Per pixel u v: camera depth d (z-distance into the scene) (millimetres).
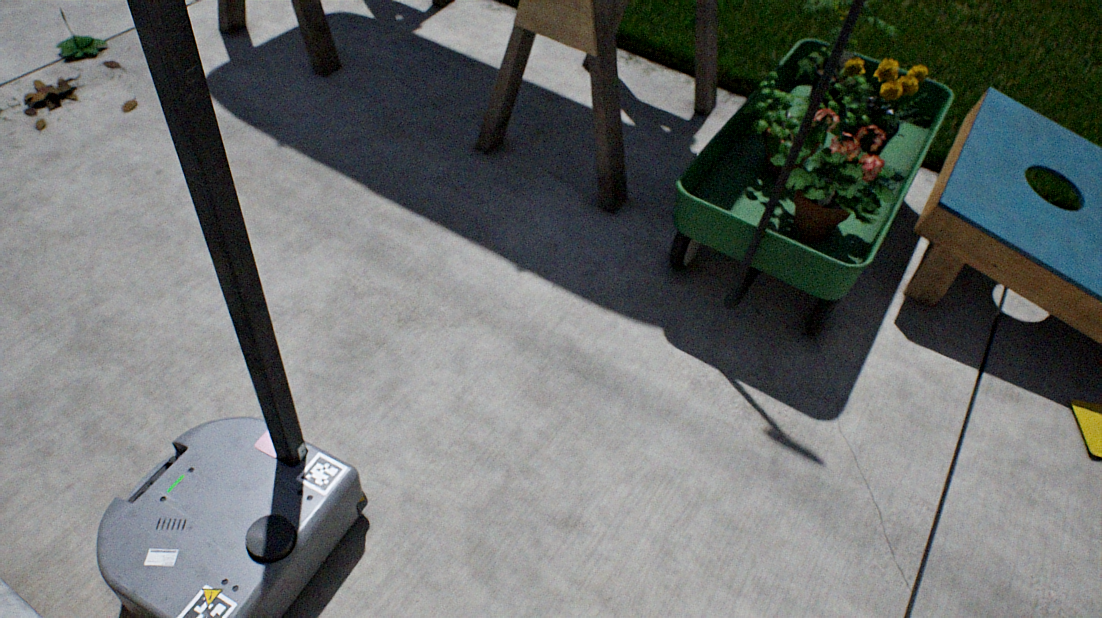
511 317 1739
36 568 1269
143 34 708
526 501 1429
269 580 1135
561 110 2330
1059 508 1515
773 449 1554
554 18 1734
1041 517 1497
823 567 1388
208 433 1288
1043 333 1848
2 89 2167
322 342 1644
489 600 1297
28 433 1437
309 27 2250
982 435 1622
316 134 2145
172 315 1660
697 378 1663
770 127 1781
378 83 2347
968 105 2470
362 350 1638
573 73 2482
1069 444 1625
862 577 1381
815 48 2118
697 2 2171
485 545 1363
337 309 1711
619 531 1403
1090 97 2566
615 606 1308
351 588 1291
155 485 1216
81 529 1320
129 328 1626
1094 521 1501
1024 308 1902
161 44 706
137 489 1261
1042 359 1788
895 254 2002
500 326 1717
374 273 1797
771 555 1396
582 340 1710
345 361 1615
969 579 1396
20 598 536
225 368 1577
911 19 2818
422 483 1436
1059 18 2942
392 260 1831
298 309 1702
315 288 1749
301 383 1567
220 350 1607
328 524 1236
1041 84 2590
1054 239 1676
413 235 1896
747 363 1704
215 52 2390
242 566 1140
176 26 707
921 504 1495
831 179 1591
